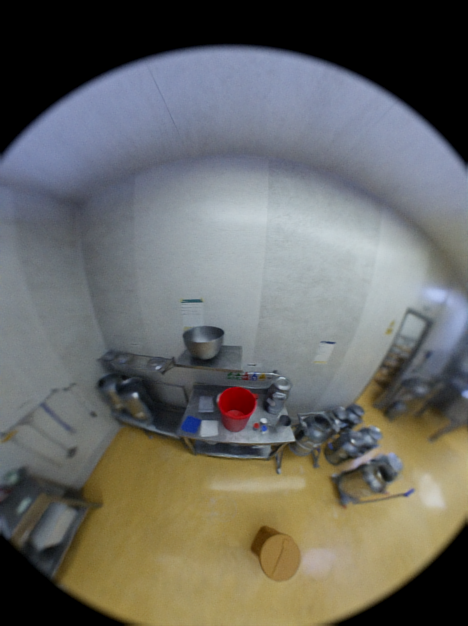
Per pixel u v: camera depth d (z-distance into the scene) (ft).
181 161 1.393
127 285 3.083
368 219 1.602
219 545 1.437
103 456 3.162
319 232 2.136
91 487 1.899
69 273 2.229
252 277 2.912
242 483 3.390
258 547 1.193
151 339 3.960
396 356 5.257
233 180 1.718
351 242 2.064
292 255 2.540
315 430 3.152
